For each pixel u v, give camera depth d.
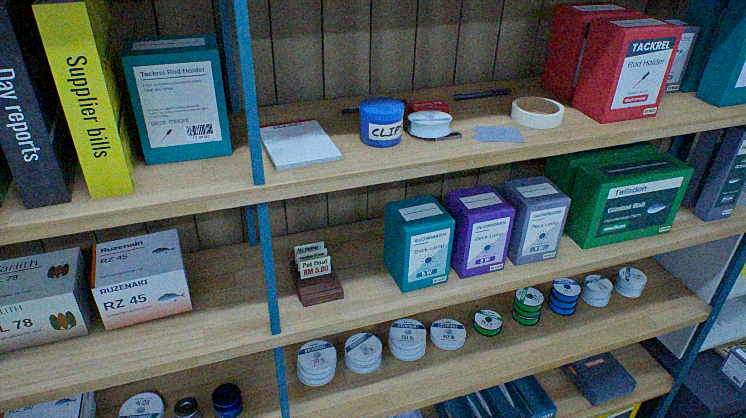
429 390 1.221
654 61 0.943
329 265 1.046
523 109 1.027
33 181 0.692
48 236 0.701
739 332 1.721
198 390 1.205
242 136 0.905
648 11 1.212
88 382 0.852
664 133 0.999
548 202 1.050
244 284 1.051
